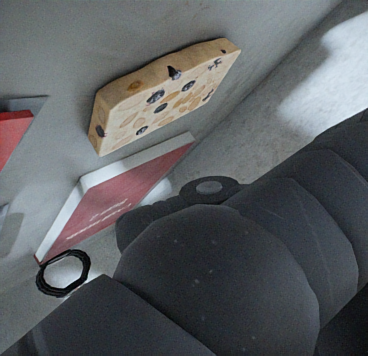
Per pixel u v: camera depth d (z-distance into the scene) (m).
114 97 0.189
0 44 0.126
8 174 0.215
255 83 0.384
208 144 0.467
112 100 0.190
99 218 0.422
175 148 0.361
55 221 0.358
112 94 0.190
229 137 0.445
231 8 0.208
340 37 0.337
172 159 0.390
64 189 0.300
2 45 0.127
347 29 0.331
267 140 0.416
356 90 0.343
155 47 0.194
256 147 0.427
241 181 0.455
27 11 0.121
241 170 0.450
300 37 0.340
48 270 0.861
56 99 0.178
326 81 0.357
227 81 0.320
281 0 0.241
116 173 0.313
